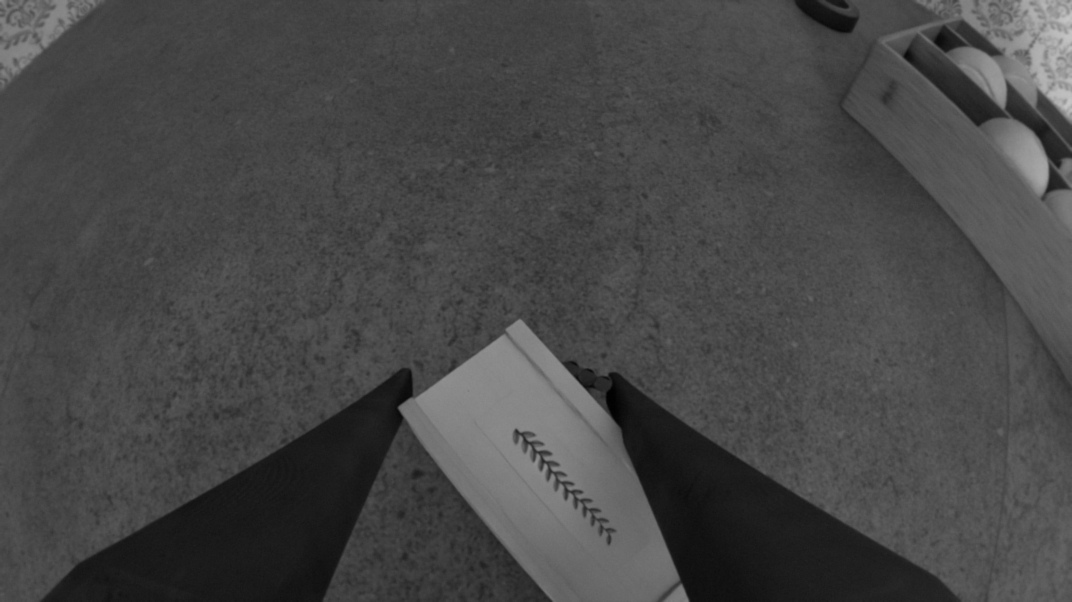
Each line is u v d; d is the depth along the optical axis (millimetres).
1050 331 199
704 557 71
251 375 180
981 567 146
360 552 153
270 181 228
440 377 186
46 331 180
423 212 222
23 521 133
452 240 215
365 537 155
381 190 227
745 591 58
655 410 125
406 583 149
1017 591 137
